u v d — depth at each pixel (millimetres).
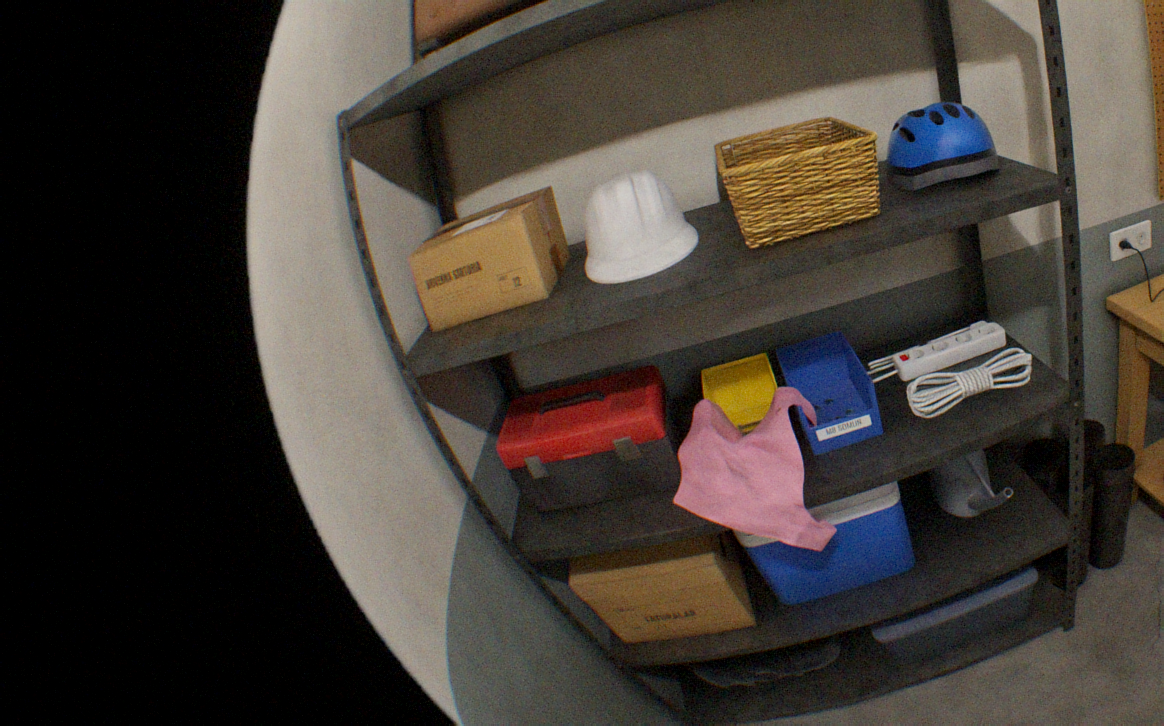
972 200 938
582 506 884
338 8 373
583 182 1070
